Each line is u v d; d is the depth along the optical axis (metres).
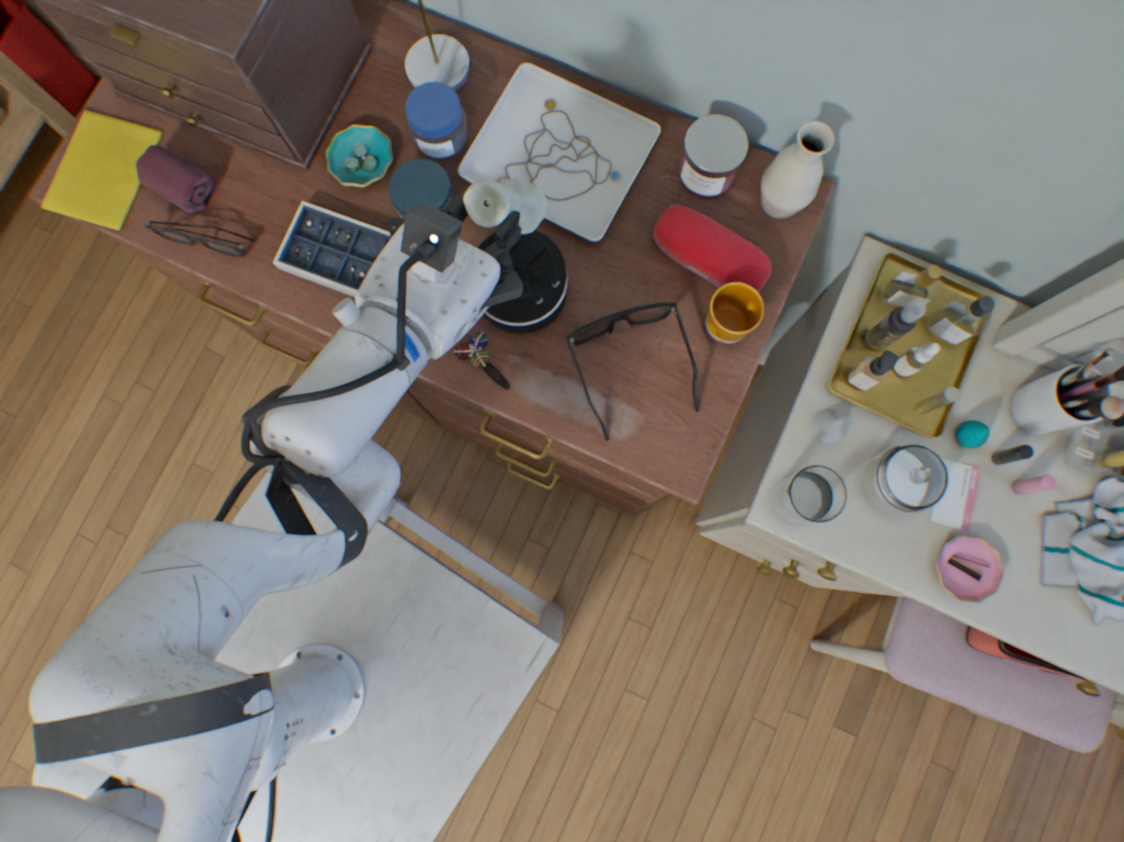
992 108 0.827
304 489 0.677
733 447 1.632
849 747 1.734
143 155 1.008
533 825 1.711
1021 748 1.730
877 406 1.094
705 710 1.751
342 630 1.057
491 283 0.702
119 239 1.049
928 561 1.060
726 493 1.450
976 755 1.728
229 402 1.884
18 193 1.987
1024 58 0.749
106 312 1.927
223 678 0.488
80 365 1.904
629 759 1.734
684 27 0.923
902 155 0.964
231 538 0.563
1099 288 0.878
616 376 1.006
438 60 1.068
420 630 1.056
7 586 1.810
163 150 1.015
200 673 0.485
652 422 0.996
